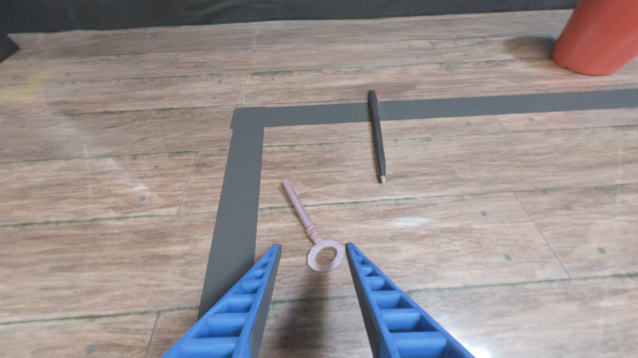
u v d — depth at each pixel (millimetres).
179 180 220
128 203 206
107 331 150
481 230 186
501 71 320
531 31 389
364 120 265
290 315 154
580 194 204
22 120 275
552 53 334
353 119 266
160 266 174
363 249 179
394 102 283
